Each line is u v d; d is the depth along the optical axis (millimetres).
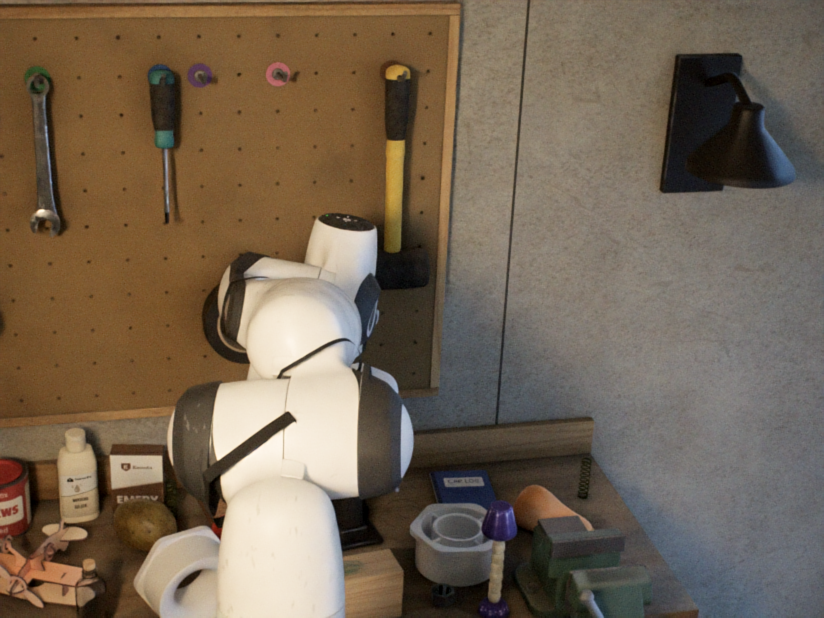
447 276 2092
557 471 2207
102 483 2079
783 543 2460
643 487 2338
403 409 1248
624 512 2105
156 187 1906
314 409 1217
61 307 1945
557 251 2118
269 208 1957
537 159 2048
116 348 1989
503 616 1845
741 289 2223
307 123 1919
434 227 2028
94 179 1882
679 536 2399
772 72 2079
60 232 1901
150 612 1832
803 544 2472
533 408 2223
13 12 1767
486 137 2015
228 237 1960
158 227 1930
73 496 1994
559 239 2110
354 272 1620
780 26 2051
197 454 1210
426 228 2025
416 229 2022
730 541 2430
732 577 2465
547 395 2220
